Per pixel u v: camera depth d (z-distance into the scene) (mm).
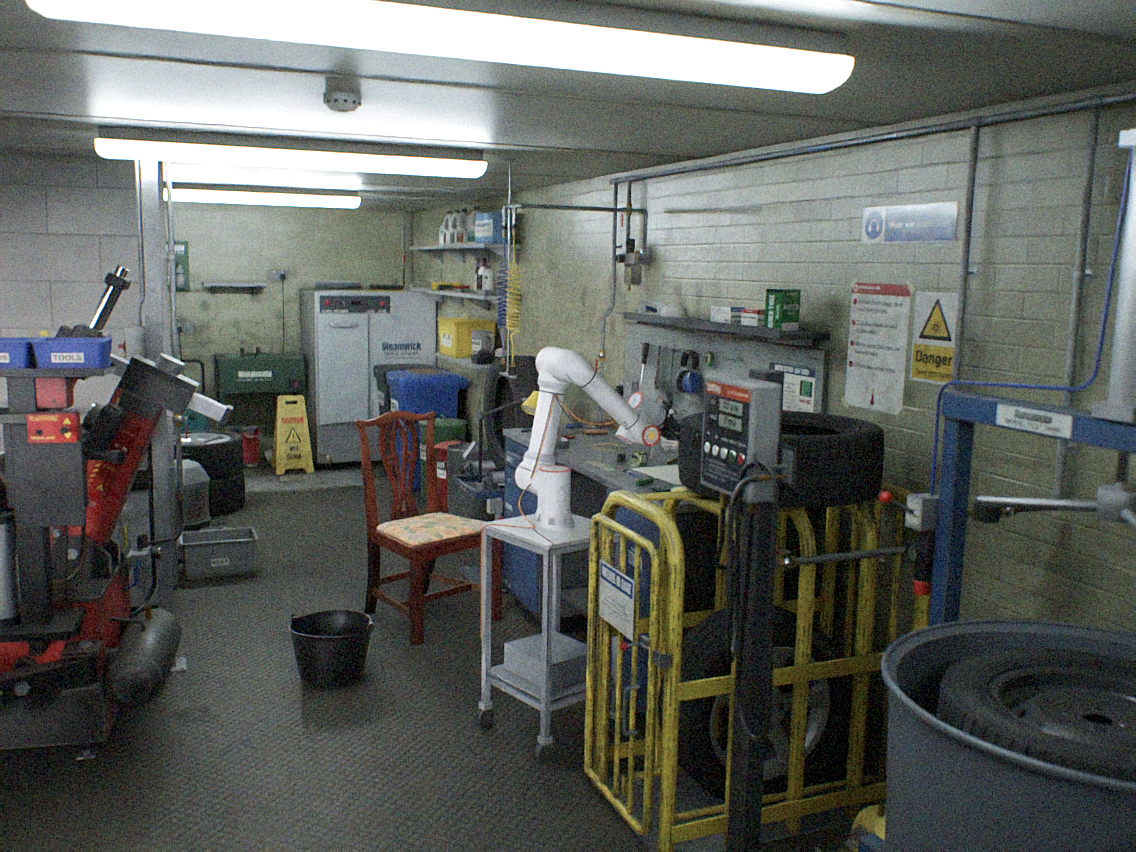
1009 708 2209
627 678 3815
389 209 9180
